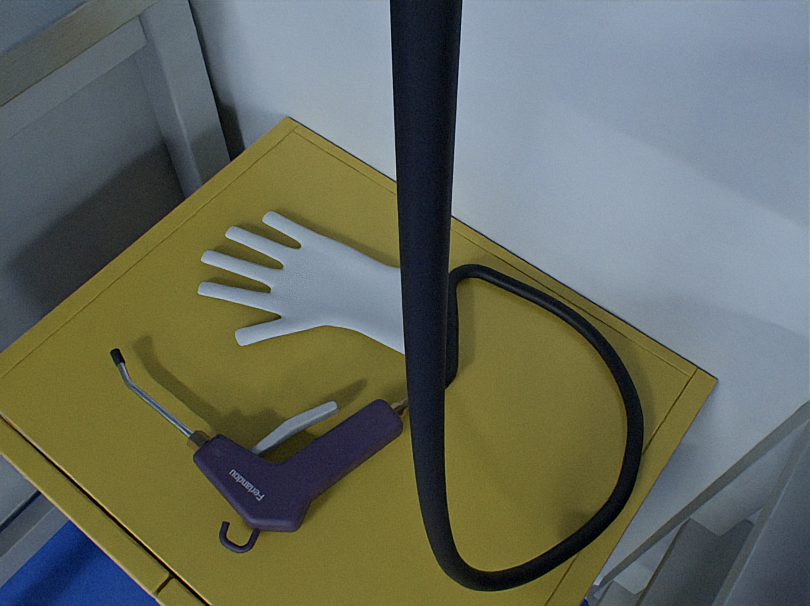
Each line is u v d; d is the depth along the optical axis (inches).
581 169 22.67
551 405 24.75
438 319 8.26
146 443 23.82
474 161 25.67
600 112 20.67
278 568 21.91
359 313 26.17
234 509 22.46
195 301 26.57
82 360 25.29
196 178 34.65
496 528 22.63
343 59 26.37
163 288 26.83
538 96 21.72
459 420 24.42
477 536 22.50
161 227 28.23
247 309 26.44
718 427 27.41
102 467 23.38
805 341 21.74
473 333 26.11
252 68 30.65
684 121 19.13
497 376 25.26
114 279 27.00
